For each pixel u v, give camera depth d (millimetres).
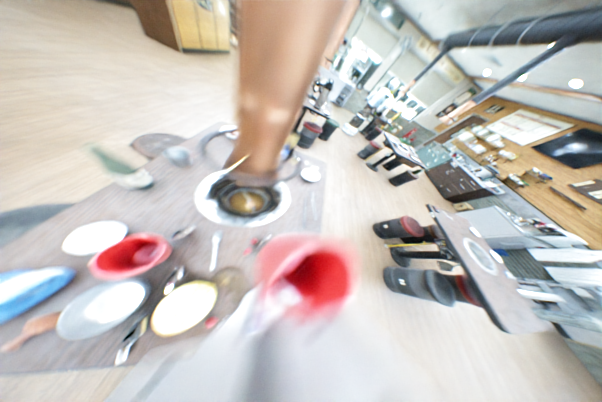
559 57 2002
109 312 280
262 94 185
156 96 1626
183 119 1586
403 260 1675
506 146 3652
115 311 284
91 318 265
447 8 2472
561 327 2210
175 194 468
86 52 1582
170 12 2119
